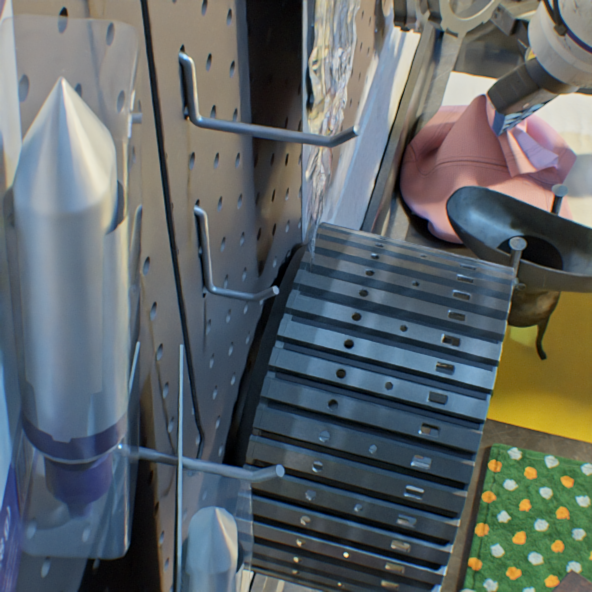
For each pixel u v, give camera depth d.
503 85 1.200
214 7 0.446
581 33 1.098
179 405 0.426
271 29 0.541
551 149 1.384
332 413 0.606
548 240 1.158
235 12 0.476
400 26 0.861
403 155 1.369
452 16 0.861
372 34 0.838
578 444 1.167
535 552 1.095
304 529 0.629
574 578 0.887
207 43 0.447
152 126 0.403
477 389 0.608
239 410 0.646
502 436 1.172
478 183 1.314
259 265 0.620
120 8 0.352
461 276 0.652
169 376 0.490
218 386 0.583
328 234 0.669
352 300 0.629
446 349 0.615
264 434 0.614
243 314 0.606
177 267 0.420
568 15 1.100
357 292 0.630
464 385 0.608
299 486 0.613
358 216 1.202
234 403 0.629
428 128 1.380
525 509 1.121
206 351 0.544
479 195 1.159
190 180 0.462
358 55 0.797
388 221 1.335
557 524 1.112
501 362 1.222
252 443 0.612
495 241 1.157
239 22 0.485
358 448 0.605
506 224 1.164
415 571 0.622
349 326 0.621
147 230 0.421
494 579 1.080
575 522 1.113
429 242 1.317
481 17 0.904
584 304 1.266
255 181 0.572
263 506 0.622
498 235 1.161
